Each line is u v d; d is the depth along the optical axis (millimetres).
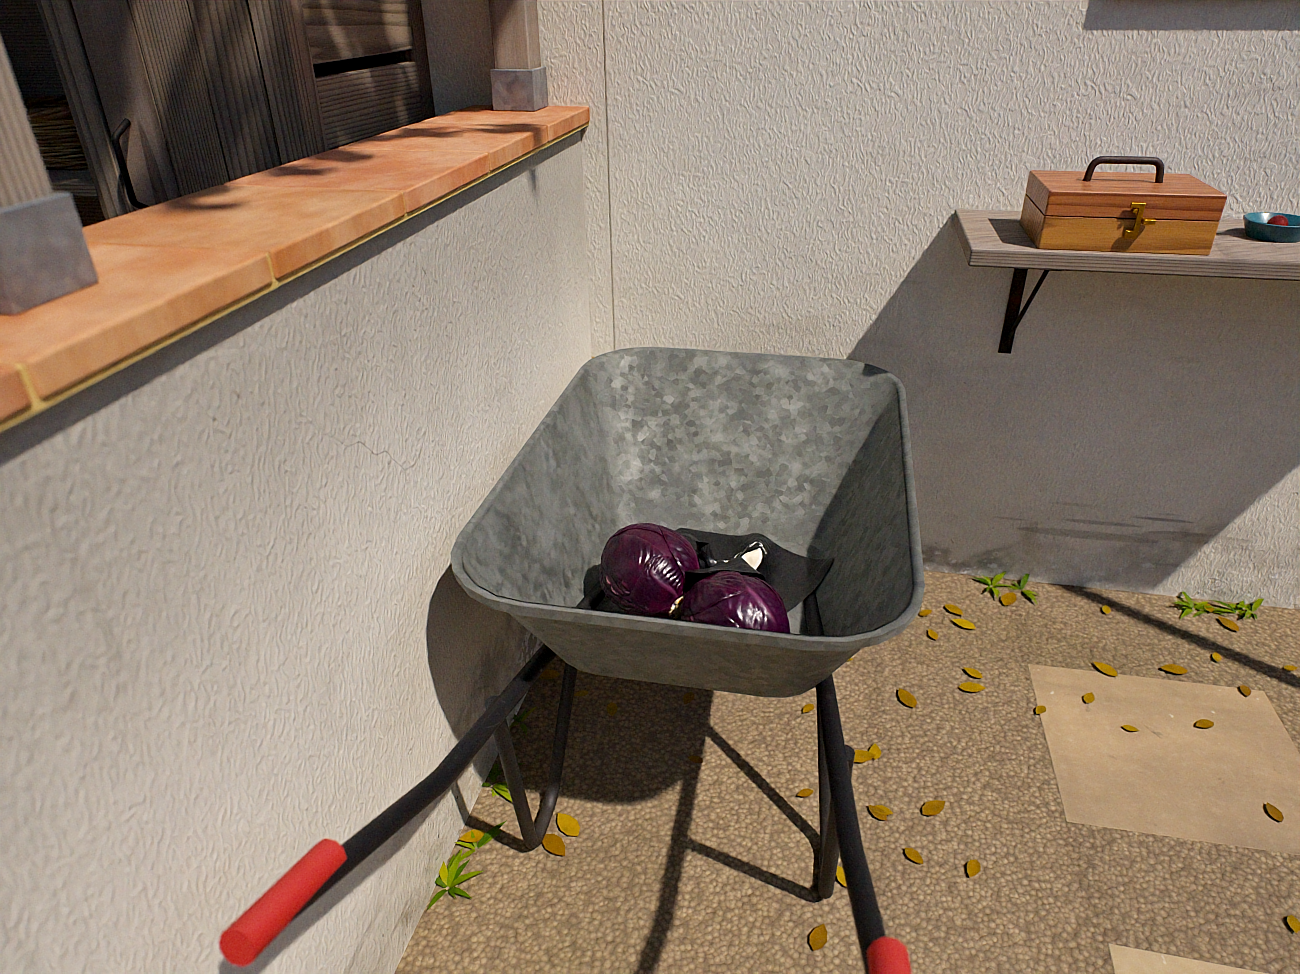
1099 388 1792
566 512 1446
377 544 1079
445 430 1243
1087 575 2006
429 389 1181
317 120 1386
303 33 1330
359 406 1007
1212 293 1662
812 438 1655
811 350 1873
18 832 611
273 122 1366
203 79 1357
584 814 1479
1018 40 1524
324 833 1018
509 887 1360
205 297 715
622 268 1866
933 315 1786
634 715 1678
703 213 1776
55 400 589
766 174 1715
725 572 1263
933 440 1919
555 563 1368
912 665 1794
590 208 1817
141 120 1410
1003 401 1845
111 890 701
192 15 1312
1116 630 1885
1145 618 1920
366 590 1063
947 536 2028
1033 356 1787
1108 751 1589
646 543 1316
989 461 1917
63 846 650
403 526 1143
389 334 1060
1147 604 1963
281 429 865
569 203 1711
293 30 1306
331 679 1002
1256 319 1669
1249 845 1414
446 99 1766
